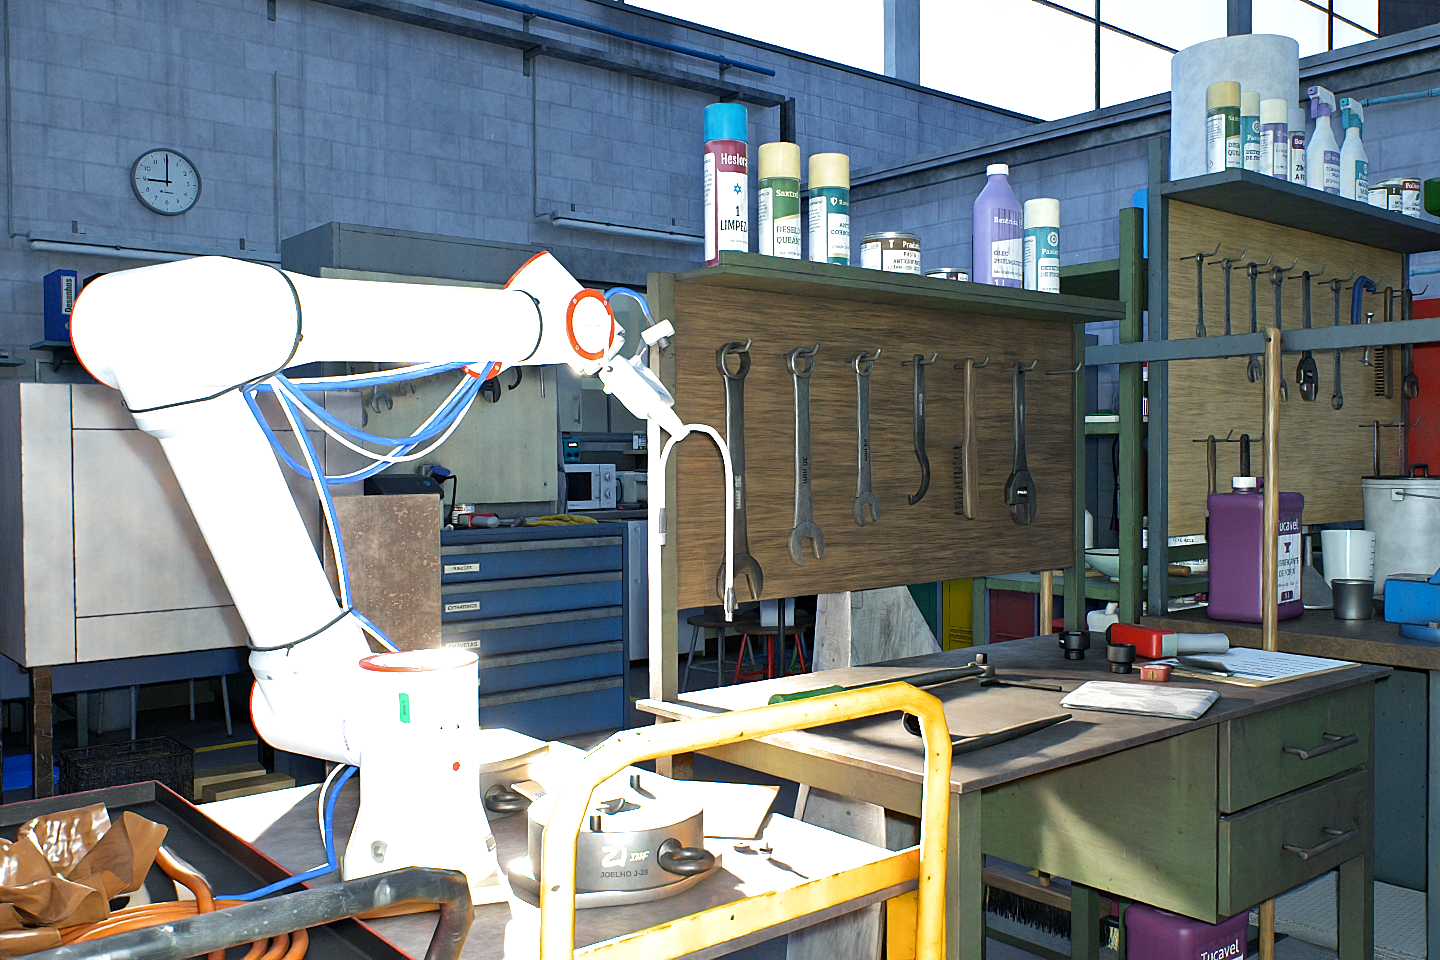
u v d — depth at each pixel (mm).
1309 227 2896
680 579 1816
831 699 1112
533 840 1231
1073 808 1926
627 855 1186
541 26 7359
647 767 4827
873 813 2106
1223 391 2704
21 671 3435
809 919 1160
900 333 2112
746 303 1890
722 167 1770
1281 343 2290
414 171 6854
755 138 8444
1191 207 2610
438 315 1205
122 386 1140
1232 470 2733
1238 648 2215
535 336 1317
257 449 1195
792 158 1842
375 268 3930
